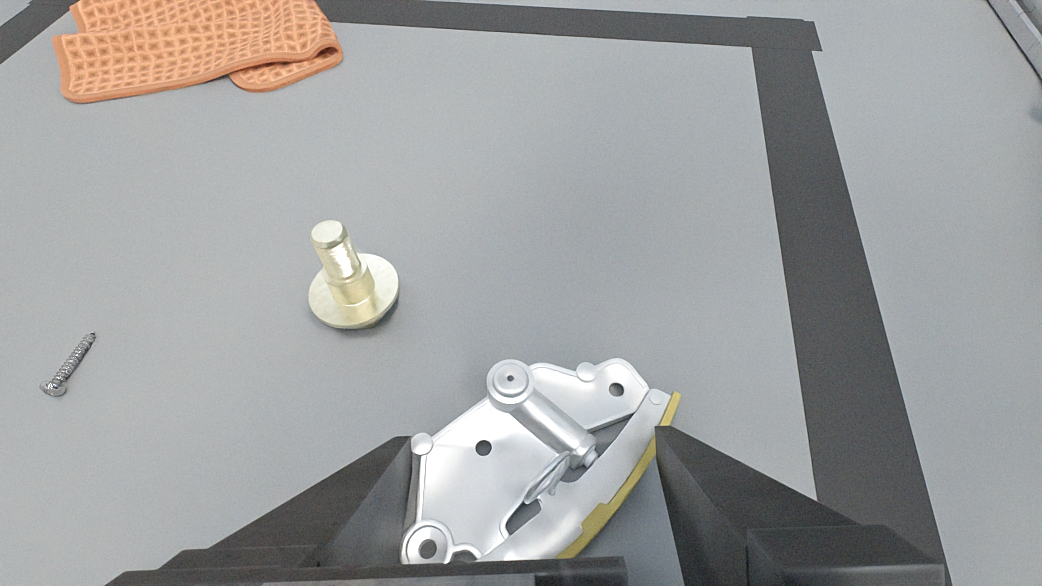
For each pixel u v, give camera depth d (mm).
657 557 163
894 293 218
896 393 192
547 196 256
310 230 247
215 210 257
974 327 208
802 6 354
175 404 198
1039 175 256
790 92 299
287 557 95
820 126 281
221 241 245
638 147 275
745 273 226
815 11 350
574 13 356
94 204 261
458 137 284
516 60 326
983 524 166
